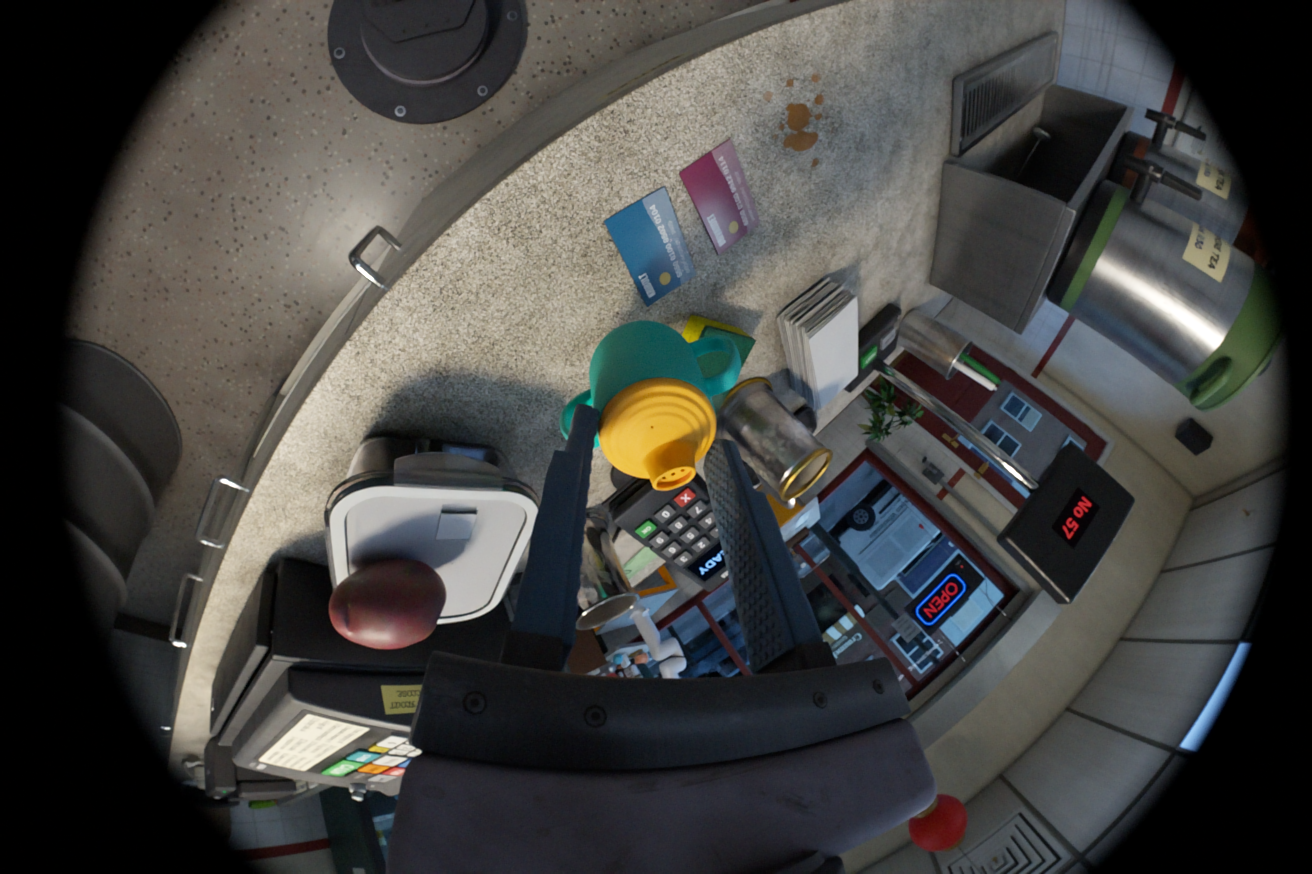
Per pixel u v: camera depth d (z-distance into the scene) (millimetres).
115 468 311
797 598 114
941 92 281
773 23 182
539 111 510
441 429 259
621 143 198
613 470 406
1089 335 1573
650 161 215
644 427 171
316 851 616
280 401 700
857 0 175
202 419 634
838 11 180
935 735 1369
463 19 442
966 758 1292
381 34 383
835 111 249
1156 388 1220
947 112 308
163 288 405
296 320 723
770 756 59
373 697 221
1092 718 883
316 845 642
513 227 200
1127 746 562
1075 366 1810
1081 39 565
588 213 219
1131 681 816
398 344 202
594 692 61
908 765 59
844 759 59
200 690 209
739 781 52
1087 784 596
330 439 205
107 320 301
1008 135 407
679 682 69
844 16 184
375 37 381
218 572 182
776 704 70
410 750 250
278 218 551
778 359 450
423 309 199
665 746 56
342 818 765
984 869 619
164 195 306
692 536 342
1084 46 578
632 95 178
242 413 727
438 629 333
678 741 57
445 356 227
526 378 277
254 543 198
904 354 2790
